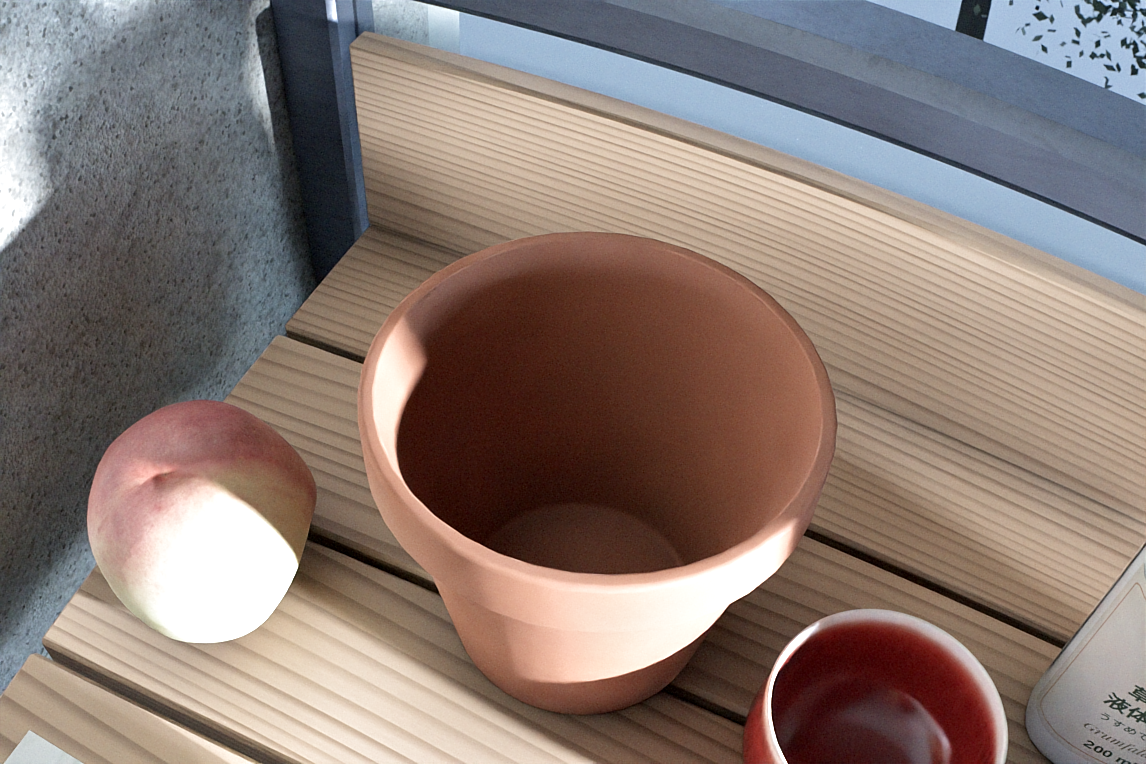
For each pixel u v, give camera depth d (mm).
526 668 386
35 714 422
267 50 484
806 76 387
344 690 428
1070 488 472
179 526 375
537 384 404
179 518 375
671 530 442
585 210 468
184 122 458
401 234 529
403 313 346
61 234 424
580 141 438
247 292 568
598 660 366
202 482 379
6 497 467
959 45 381
